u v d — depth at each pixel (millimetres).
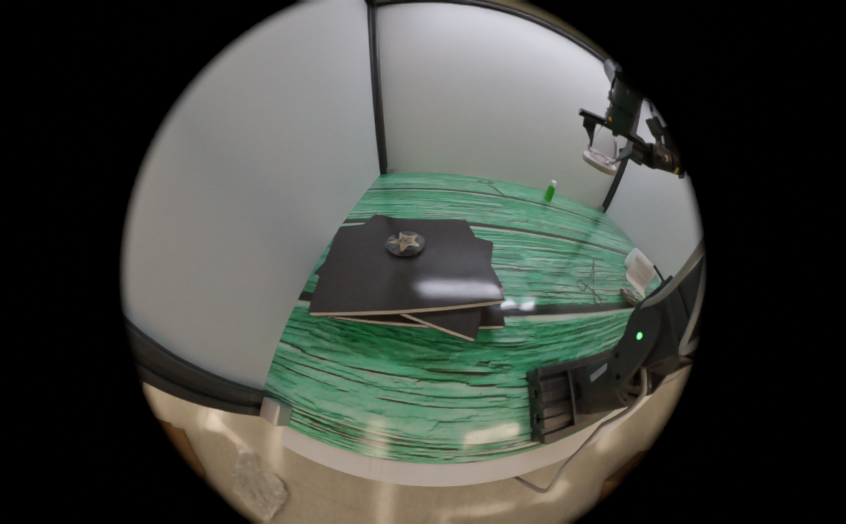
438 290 187
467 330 164
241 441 375
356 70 248
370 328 216
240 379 114
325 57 134
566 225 396
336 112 252
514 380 161
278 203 183
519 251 310
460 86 362
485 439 121
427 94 402
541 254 305
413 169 644
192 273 72
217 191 87
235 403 83
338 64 177
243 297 139
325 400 152
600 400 72
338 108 253
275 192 172
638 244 343
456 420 140
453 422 139
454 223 275
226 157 83
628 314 182
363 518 245
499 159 557
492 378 167
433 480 96
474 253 226
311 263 281
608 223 463
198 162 53
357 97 310
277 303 198
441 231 260
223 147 74
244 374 123
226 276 115
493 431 126
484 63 270
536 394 136
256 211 147
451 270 206
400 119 485
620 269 270
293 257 231
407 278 200
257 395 114
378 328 216
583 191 539
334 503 287
